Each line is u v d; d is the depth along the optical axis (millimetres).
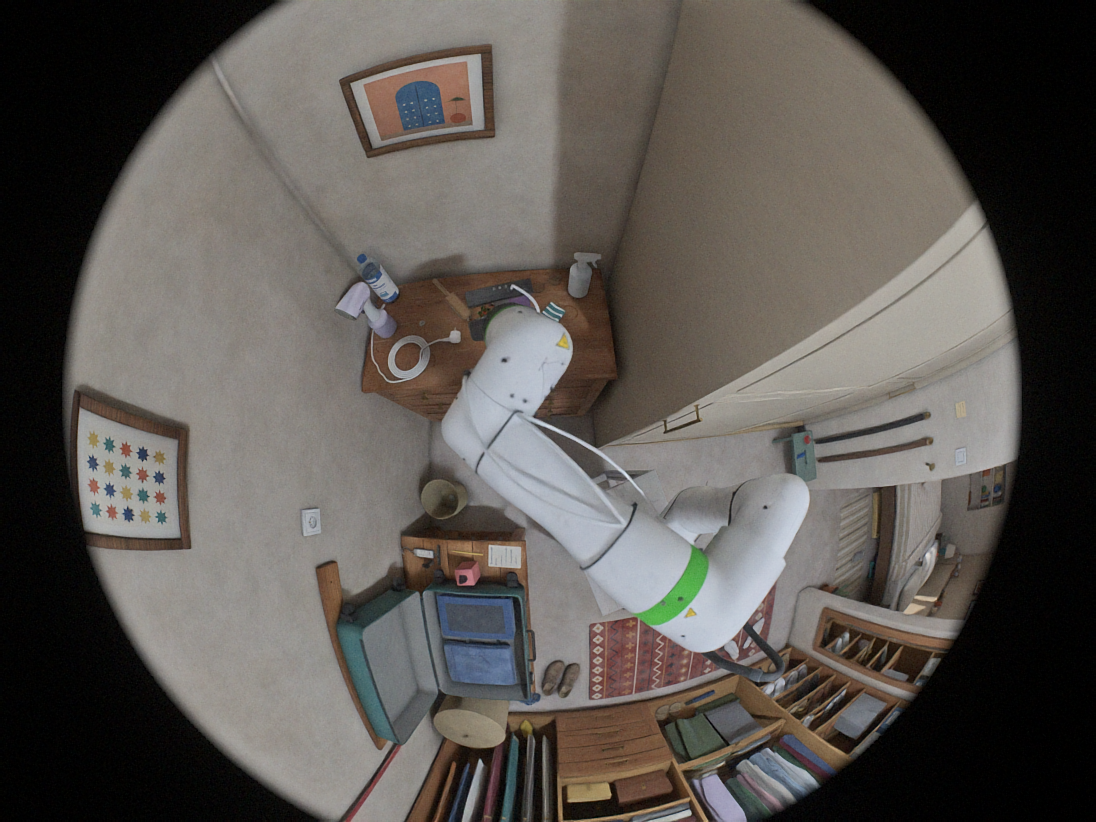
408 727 555
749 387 499
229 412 410
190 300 266
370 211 698
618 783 496
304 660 399
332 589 642
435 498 1592
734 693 1102
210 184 207
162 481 183
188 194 155
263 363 529
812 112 101
